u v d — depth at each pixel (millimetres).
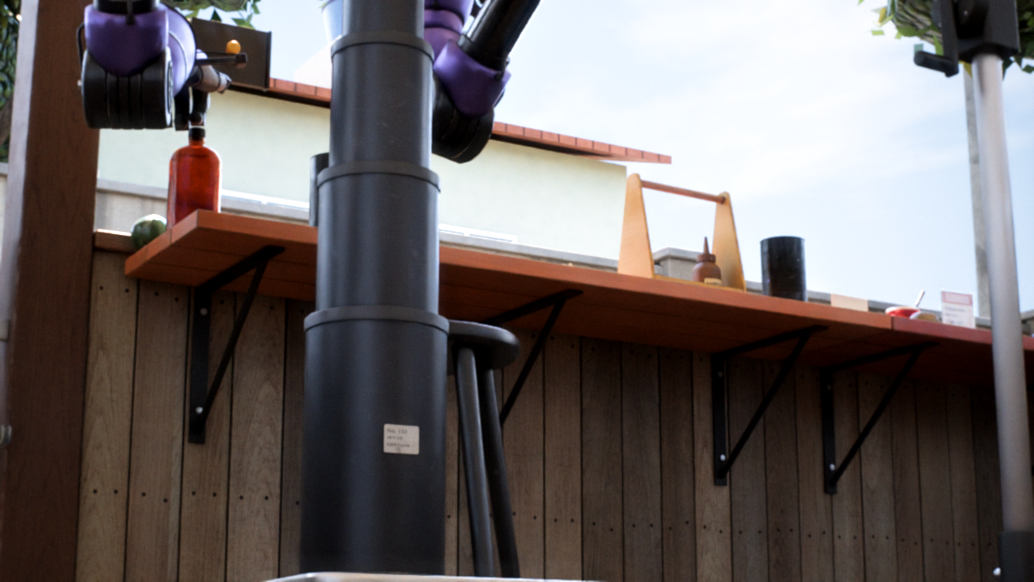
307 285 3110
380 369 1890
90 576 2923
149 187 8664
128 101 2169
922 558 3938
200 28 3272
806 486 3794
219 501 3075
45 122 3037
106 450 2985
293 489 3154
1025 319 11884
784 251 3615
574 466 3484
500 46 2412
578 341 3552
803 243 3643
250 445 3128
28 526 2875
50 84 3057
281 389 3183
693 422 3668
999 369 2062
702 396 3692
